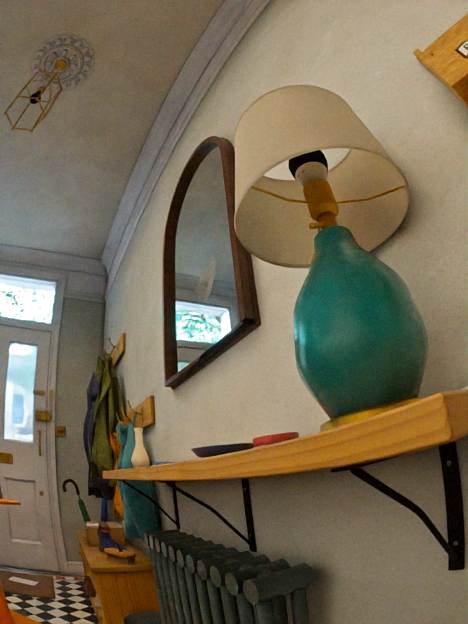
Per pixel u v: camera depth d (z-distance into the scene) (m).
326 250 0.369
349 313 0.296
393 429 0.180
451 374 0.364
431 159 0.406
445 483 0.333
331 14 0.614
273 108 0.388
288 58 0.779
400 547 0.364
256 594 0.393
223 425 0.839
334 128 0.338
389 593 0.348
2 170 1.874
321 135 0.331
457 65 0.260
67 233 2.677
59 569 1.874
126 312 2.073
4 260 2.644
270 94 0.410
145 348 1.562
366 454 0.194
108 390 1.871
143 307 1.688
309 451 0.239
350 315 0.295
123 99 1.672
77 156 1.985
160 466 0.519
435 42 0.354
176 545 0.703
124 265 2.386
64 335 2.738
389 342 0.280
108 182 2.271
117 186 2.325
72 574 1.866
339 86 0.589
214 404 0.894
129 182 2.301
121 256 2.498
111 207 2.512
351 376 0.289
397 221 0.445
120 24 1.197
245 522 0.697
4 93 1.332
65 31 1.123
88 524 1.474
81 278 3.032
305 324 0.330
